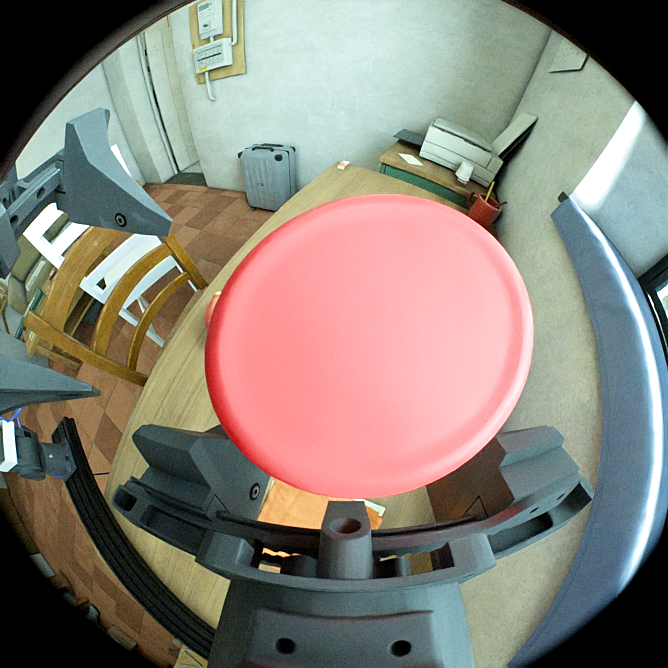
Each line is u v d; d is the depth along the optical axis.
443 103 0.621
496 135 0.636
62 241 0.272
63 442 0.164
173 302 1.150
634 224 0.147
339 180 0.555
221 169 1.468
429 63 0.447
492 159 0.497
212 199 1.606
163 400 0.274
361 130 0.933
